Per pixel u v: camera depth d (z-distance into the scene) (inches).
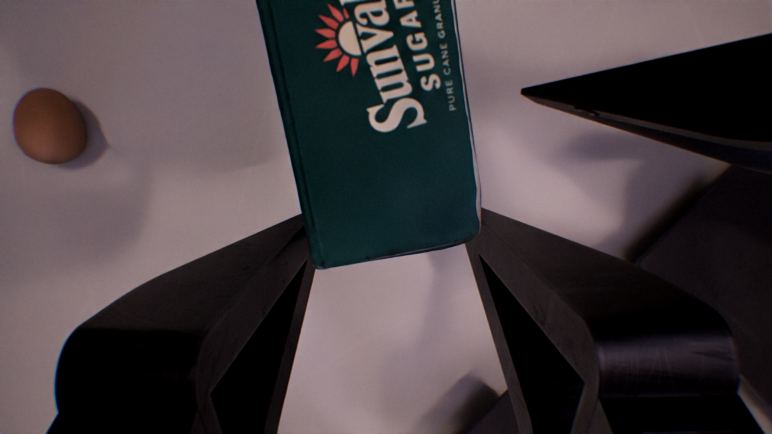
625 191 16.47
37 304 14.89
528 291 3.77
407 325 15.64
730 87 3.68
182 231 15.34
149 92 15.57
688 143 4.86
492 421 14.20
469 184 4.33
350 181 4.23
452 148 4.25
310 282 5.32
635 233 16.40
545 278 3.49
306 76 4.06
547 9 16.73
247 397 4.16
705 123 3.80
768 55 3.50
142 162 15.40
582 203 16.34
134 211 15.28
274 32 4.01
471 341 15.75
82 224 15.15
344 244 4.32
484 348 15.77
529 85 16.49
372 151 4.20
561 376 4.23
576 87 4.84
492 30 16.53
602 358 2.77
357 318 15.54
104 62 15.54
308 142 4.15
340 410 15.31
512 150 16.29
